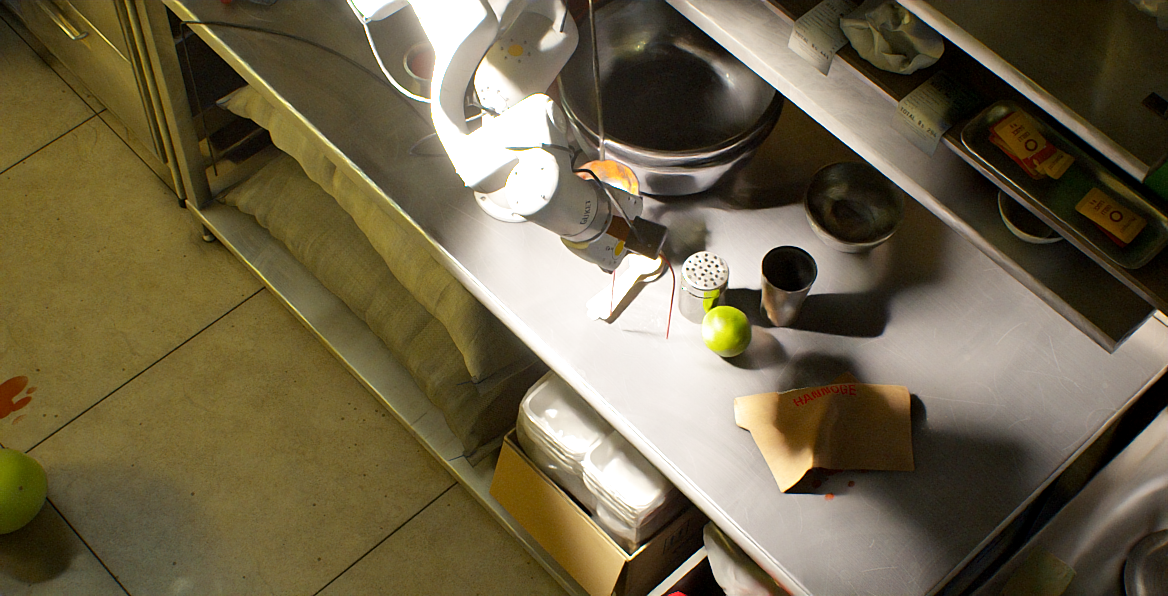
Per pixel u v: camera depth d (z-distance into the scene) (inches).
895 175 85.87
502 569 126.18
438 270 116.55
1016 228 81.35
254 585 124.82
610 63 106.19
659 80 106.40
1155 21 76.36
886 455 93.87
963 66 84.70
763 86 103.73
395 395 128.10
